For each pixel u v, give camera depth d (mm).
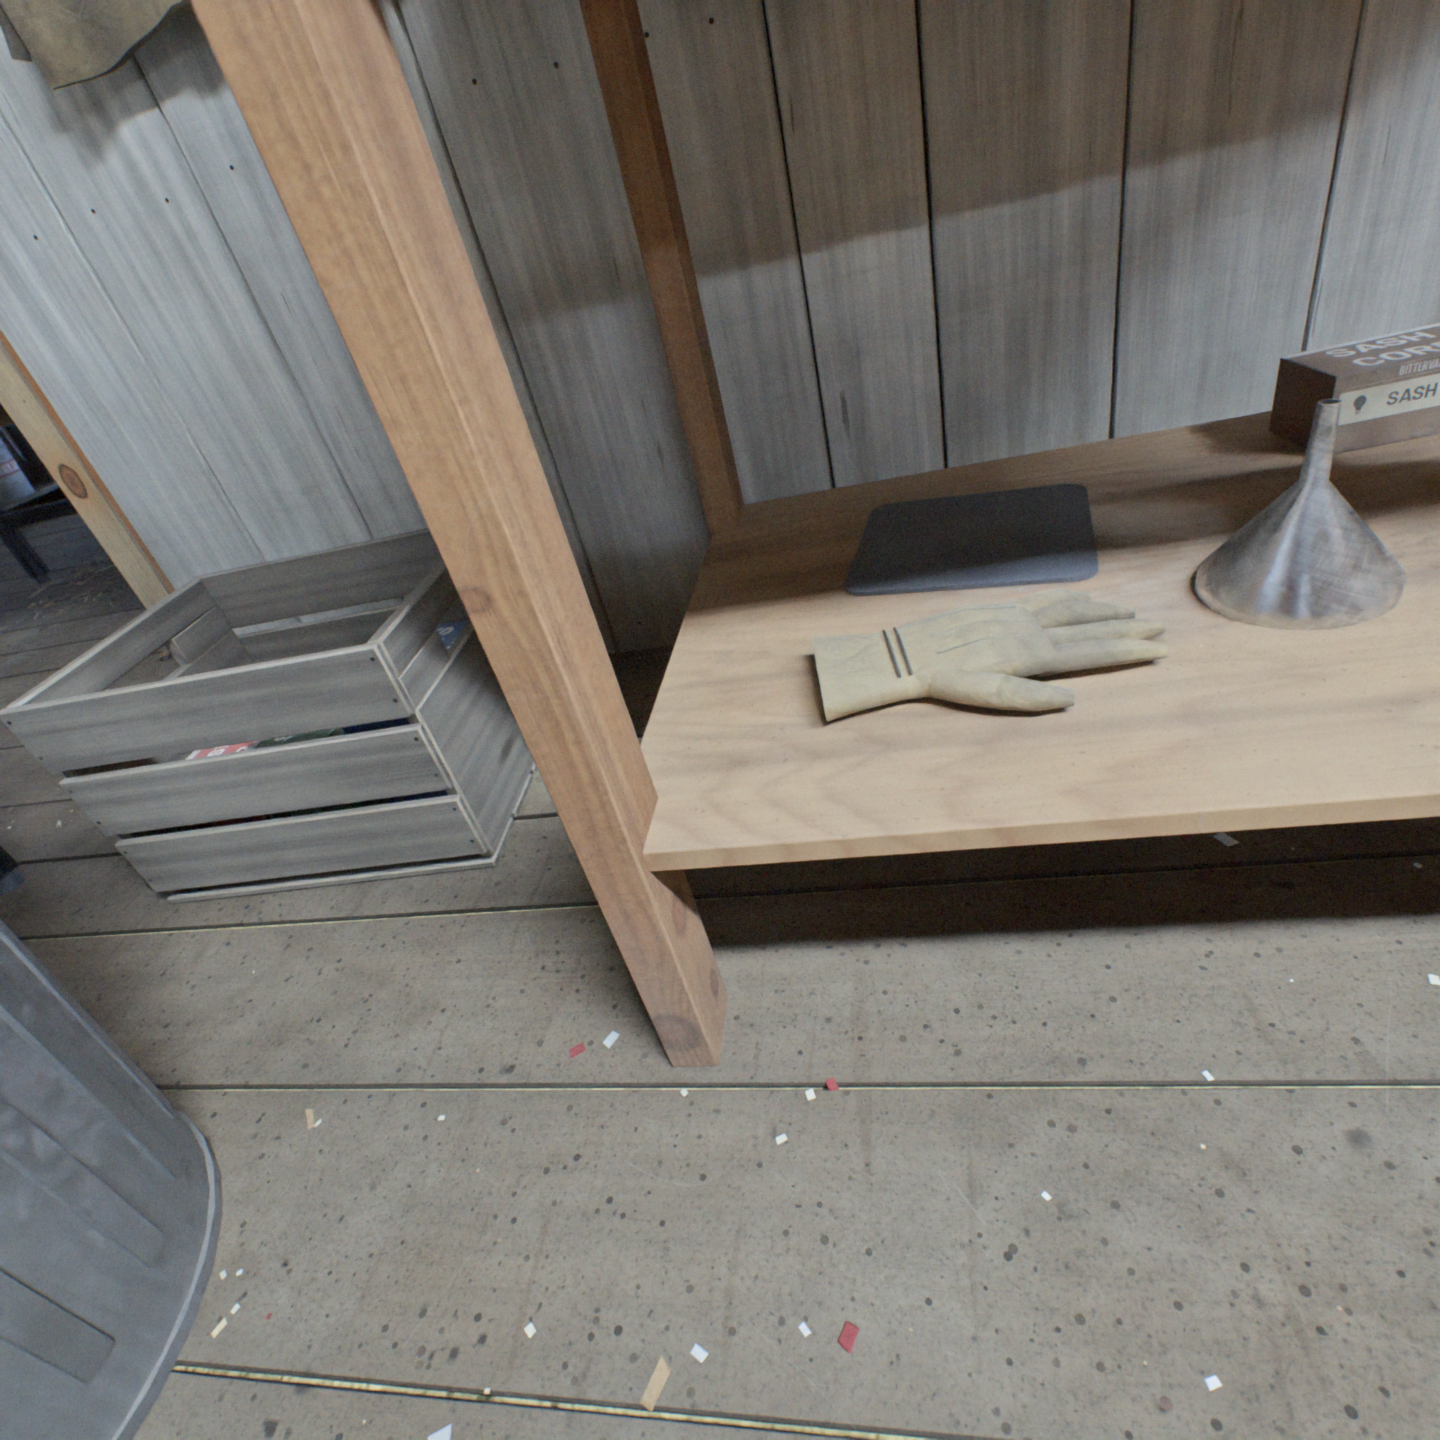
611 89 702
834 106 786
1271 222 796
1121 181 793
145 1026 775
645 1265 498
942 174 807
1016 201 812
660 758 564
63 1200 458
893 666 549
